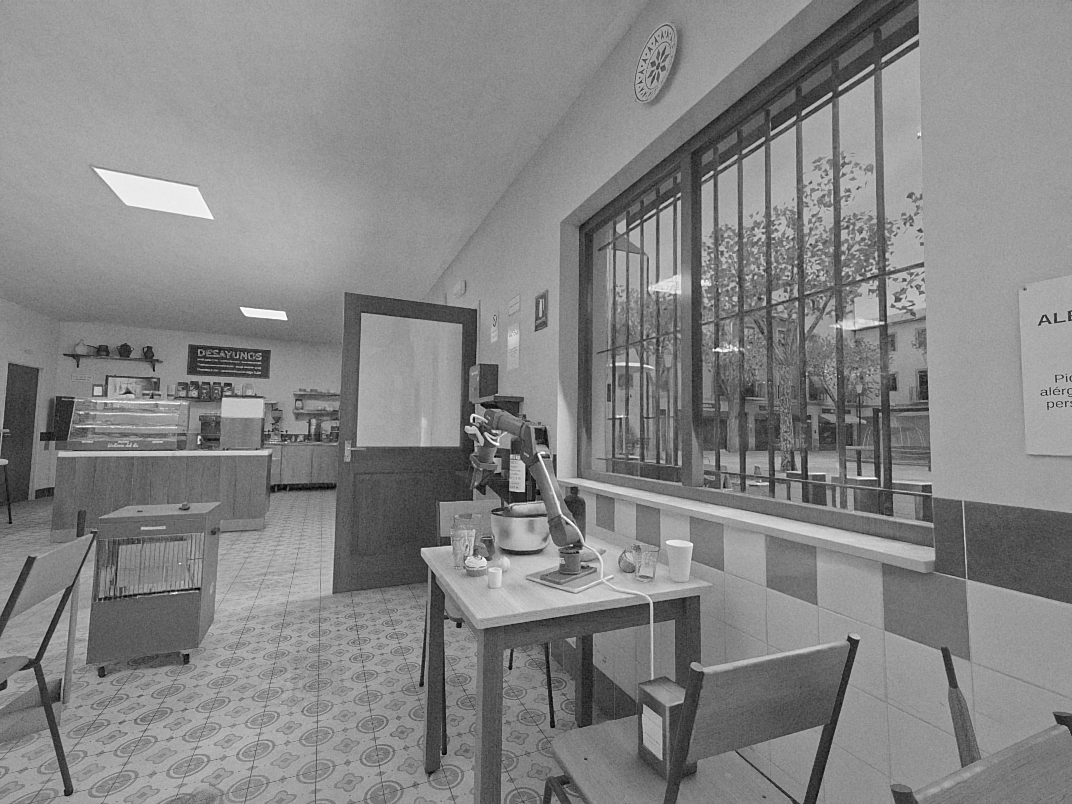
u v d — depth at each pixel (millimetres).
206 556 2457
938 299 982
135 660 2434
